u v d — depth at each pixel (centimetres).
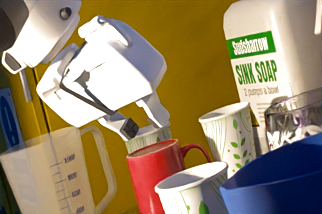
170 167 120.3
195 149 154.5
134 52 89.4
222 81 157.1
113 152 148.7
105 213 147.7
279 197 54.4
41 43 92.2
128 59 88.9
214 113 129.6
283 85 130.3
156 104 95.7
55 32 92.0
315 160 64.4
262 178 63.3
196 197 84.8
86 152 146.9
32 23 91.4
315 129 82.3
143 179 120.6
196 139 154.7
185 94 154.2
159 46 152.7
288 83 123.5
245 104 127.3
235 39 140.5
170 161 120.4
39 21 91.5
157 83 90.3
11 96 154.7
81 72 94.5
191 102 154.6
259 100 138.2
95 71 94.1
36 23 91.5
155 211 120.6
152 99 95.0
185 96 154.2
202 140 155.1
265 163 63.7
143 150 125.7
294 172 64.4
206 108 155.7
